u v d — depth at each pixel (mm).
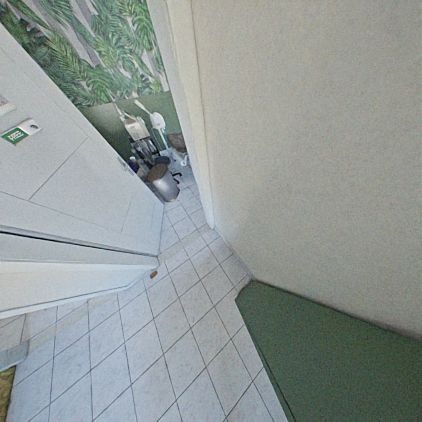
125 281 1233
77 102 1705
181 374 1009
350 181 204
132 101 2020
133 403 935
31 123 559
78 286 805
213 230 1746
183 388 968
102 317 1233
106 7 1364
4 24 1144
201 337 1129
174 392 959
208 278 1402
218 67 301
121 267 950
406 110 132
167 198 1962
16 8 1128
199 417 892
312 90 185
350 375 250
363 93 149
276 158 301
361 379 236
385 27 119
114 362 1058
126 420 894
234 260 1505
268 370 379
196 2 261
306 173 258
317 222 299
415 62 116
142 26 1583
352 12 128
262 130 292
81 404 940
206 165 688
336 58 152
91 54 1511
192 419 888
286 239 448
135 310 1257
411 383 197
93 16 1357
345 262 293
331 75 162
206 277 1409
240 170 460
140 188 1396
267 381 975
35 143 565
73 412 921
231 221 925
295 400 277
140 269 1243
